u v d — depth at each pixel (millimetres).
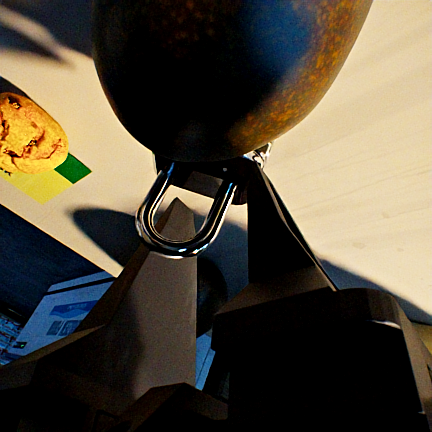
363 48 129
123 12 74
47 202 320
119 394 107
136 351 115
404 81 134
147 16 71
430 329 257
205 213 248
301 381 59
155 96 79
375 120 150
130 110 87
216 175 133
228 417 62
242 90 76
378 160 165
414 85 134
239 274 303
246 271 295
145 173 235
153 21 71
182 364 129
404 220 189
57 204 316
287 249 89
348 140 162
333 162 175
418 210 181
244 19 68
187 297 138
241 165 134
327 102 151
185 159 102
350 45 84
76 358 99
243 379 64
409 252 208
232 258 285
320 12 72
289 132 170
